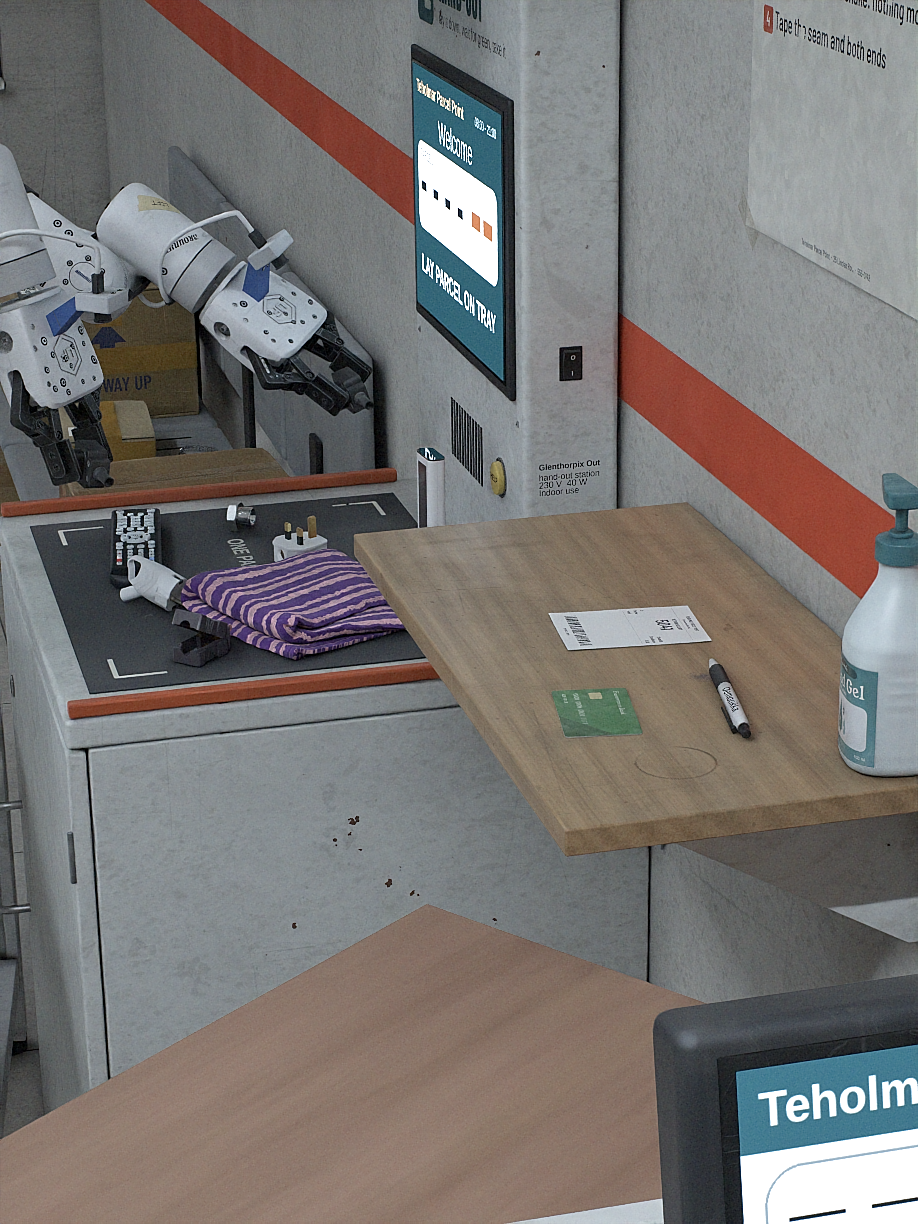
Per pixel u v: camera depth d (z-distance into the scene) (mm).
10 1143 1696
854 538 1976
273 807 2434
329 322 2789
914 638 1736
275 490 2965
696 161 2230
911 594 1739
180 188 4755
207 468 3814
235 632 2527
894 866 1890
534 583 2138
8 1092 3321
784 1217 824
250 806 2428
